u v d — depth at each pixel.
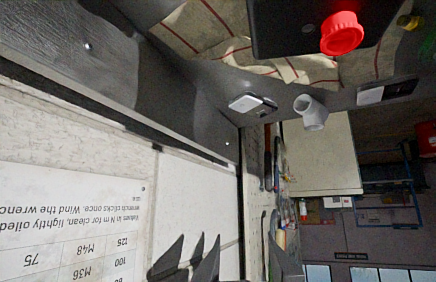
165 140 0.363
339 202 1.753
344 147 1.689
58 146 0.206
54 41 0.170
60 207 0.197
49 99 0.204
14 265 0.163
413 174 5.655
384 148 4.407
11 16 0.145
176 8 0.237
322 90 0.418
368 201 6.383
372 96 0.420
